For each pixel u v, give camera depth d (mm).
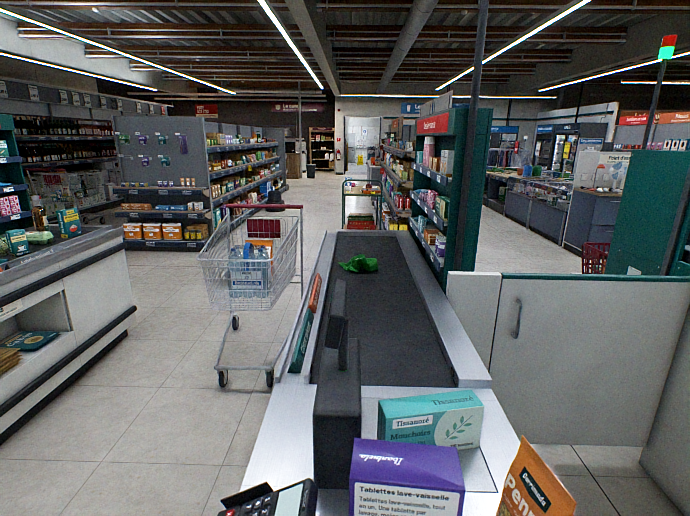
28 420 2180
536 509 570
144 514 1656
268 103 17795
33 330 2437
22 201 2824
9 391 1999
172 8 6308
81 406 2307
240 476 1848
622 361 1757
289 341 1315
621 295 1661
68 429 2127
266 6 4578
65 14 7903
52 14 7958
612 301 1670
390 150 6834
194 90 17374
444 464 623
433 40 8213
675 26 6835
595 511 1697
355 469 612
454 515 596
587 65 9434
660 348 1733
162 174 5412
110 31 8296
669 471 1764
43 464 1900
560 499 542
